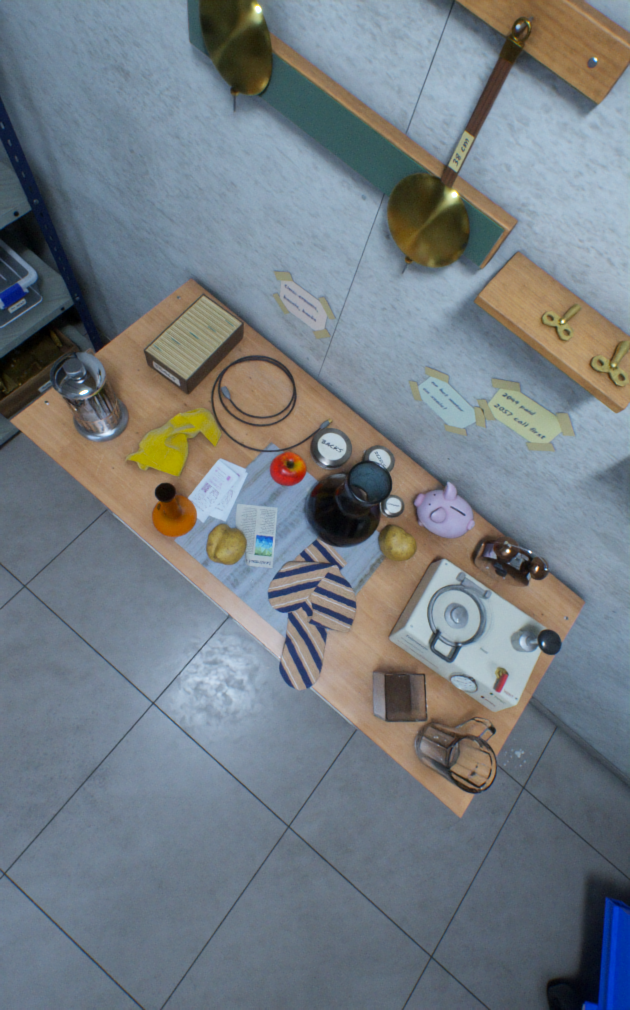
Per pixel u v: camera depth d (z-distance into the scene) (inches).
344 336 37.63
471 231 23.43
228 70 24.85
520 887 66.07
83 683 64.92
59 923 57.25
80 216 52.20
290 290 37.70
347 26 21.33
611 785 71.93
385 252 29.08
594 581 39.91
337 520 35.66
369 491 35.07
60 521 70.48
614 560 36.27
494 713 38.27
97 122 38.11
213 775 64.18
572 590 43.10
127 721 64.43
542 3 16.23
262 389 43.32
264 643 37.07
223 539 36.67
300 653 37.03
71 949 56.74
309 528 40.23
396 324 32.95
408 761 36.25
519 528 41.36
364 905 62.61
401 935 62.30
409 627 36.22
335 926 61.46
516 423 32.35
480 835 67.16
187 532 37.46
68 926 57.30
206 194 35.91
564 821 69.43
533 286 23.10
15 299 54.42
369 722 36.61
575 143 19.08
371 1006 59.66
